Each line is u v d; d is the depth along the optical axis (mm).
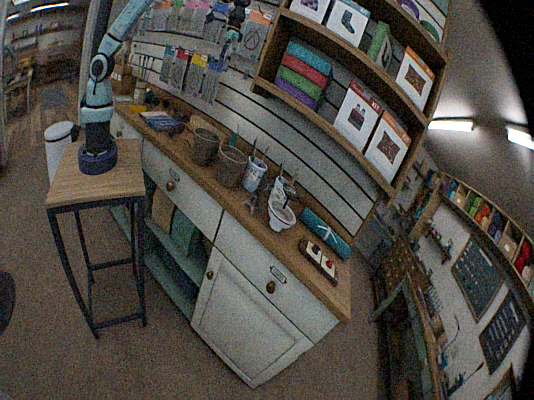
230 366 1026
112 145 555
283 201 678
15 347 421
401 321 1837
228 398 987
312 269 587
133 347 934
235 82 832
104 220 1360
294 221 603
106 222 1360
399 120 485
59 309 777
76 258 1038
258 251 638
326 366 1379
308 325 623
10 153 1012
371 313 2173
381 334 1973
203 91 852
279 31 526
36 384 434
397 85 342
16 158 1060
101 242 1230
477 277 599
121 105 841
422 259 1830
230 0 352
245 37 636
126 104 874
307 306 601
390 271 2178
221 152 605
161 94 1105
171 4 754
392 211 2690
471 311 592
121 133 875
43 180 1197
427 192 1899
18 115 1472
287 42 618
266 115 819
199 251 1094
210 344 1054
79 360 703
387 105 497
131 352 910
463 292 787
